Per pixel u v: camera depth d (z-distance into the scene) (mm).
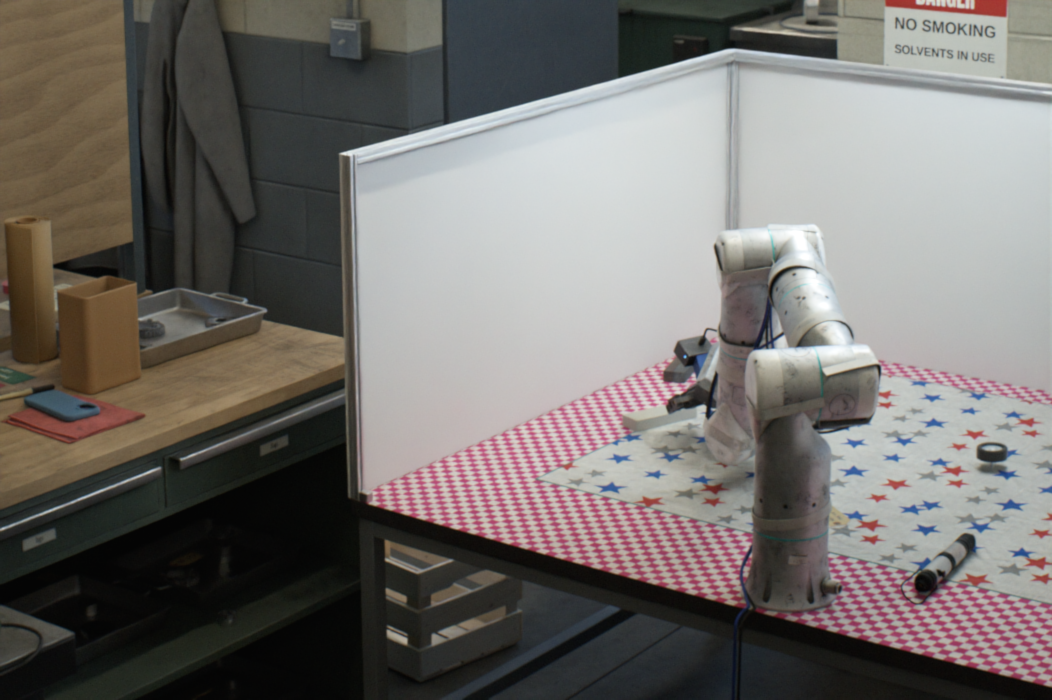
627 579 3762
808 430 3581
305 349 4494
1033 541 3833
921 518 3967
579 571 3826
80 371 4226
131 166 4834
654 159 4838
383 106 6009
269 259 6339
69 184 4694
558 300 4609
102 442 3958
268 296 6360
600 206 4696
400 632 5187
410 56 5949
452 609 4987
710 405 4150
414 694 4899
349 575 4552
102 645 4162
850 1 5117
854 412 3574
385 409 4210
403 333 4232
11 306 4415
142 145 6438
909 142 4782
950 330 4771
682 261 4960
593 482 4207
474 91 6217
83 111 4711
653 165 4837
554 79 6517
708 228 5032
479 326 4412
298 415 4285
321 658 4689
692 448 4375
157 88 6402
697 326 5033
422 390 4291
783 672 4953
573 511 4065
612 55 6748
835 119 4892
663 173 4870
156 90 6402
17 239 4377
